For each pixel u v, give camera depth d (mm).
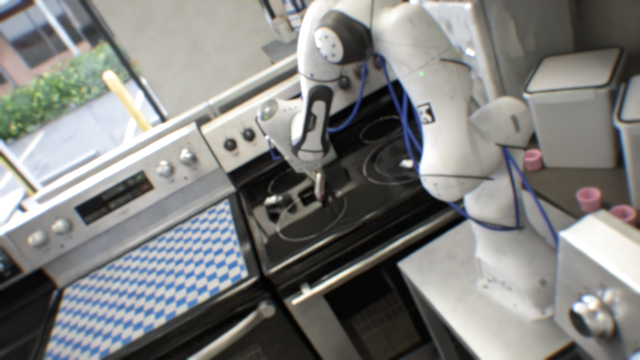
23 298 1781
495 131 852
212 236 1598
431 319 1293
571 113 1220
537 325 927
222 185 1802
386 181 1418
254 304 1346
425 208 1360
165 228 1793
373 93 1808
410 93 864
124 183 1686
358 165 1564
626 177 1217
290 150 1323
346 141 1739
